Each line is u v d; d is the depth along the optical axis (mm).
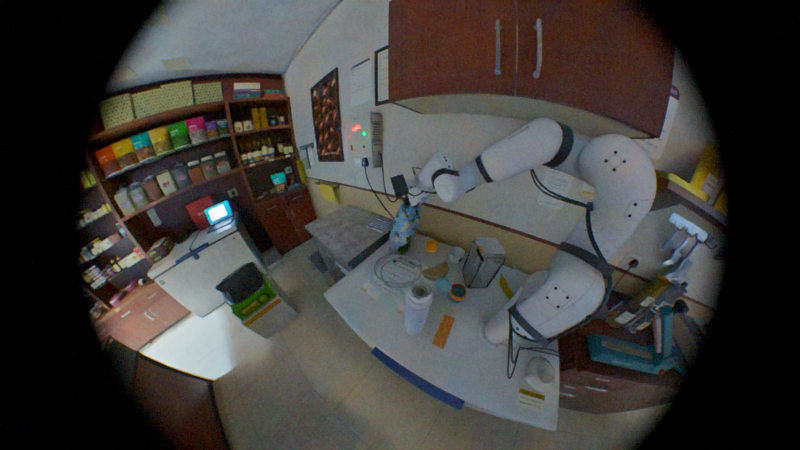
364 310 462
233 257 980
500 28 131
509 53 160
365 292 531
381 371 739
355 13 383
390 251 752
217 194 998
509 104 273
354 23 431
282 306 896
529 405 141
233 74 605
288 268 1544
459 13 147
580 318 95
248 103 867
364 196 1124
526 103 230
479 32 161
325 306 1182
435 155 368
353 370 725
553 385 156
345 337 949
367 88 658
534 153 169
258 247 1647
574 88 119
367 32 446
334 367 722
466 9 133
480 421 379
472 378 252
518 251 600
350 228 922
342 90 755
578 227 143
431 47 237
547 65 129
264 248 1748
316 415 399
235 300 579
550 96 162
